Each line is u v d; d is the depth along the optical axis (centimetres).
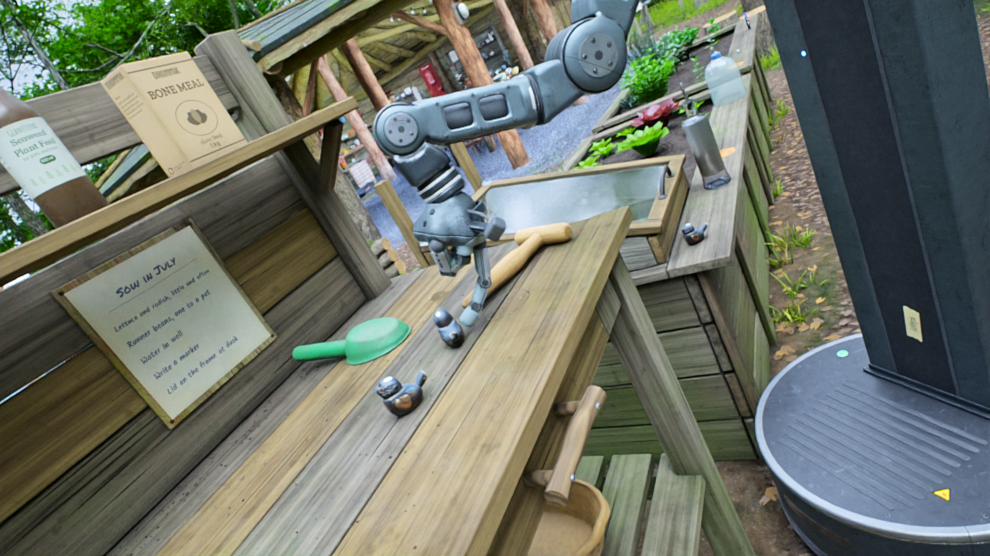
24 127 61.2
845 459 100.4
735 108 201.7
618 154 244.4
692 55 384.1
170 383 78.8
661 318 128.3
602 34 67.7
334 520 52.6
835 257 197.3
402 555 44.1
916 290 94.0
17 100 62.0
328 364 91.5
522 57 1057.5
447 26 568.8
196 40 3077.6
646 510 141.8
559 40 69.8
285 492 61.5
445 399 62.6
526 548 54.3
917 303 95.3
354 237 111.0
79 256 73.6
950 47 73.7
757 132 266.1
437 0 559.3
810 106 92.5
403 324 86.7
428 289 101.1
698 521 95.2
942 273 87.8
